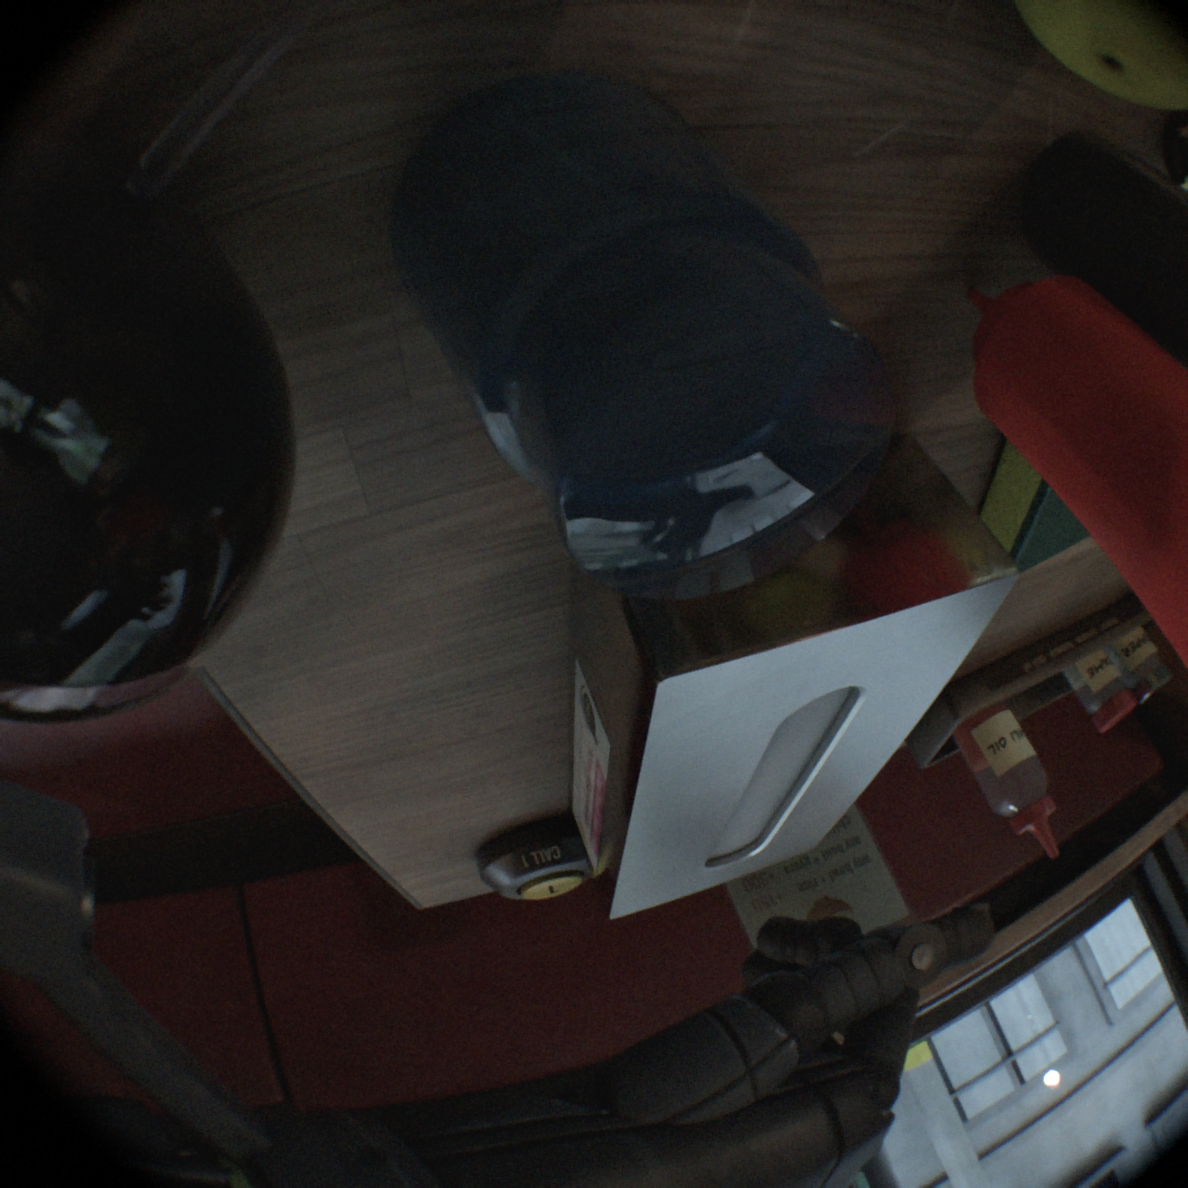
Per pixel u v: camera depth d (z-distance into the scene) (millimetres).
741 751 230
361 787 306
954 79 141
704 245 166
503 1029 704
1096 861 732
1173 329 146
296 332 145
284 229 126
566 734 328
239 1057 634
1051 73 141
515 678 280
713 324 186
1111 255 153
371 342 155
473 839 390
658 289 172
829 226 171
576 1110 89
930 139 156
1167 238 135
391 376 164
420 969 746
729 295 180
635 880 312
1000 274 201
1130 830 877
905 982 115
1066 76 143
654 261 165
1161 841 881
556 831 394
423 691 266
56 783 629
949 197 173
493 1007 721
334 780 294
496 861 389
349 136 116
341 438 172
